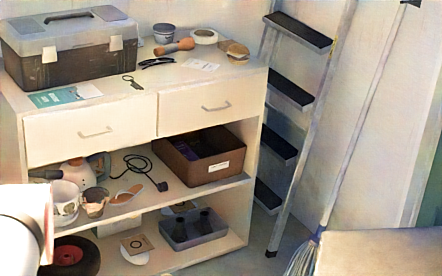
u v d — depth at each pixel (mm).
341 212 2728
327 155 2729
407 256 1770
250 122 2493
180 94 2165
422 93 2214
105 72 2150
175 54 2372
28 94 2016
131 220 2743
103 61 2124
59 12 2154
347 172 2640
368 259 1765
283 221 2689
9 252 522
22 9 2207
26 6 2209
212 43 2485
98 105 2017
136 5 2427
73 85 2092
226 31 2703
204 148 2729
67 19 2103
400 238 1787
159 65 2277
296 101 2503
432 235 1805
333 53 2386
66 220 2211
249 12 2720
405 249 1774
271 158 3102
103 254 2607
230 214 2785
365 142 2511
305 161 2585
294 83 2610
